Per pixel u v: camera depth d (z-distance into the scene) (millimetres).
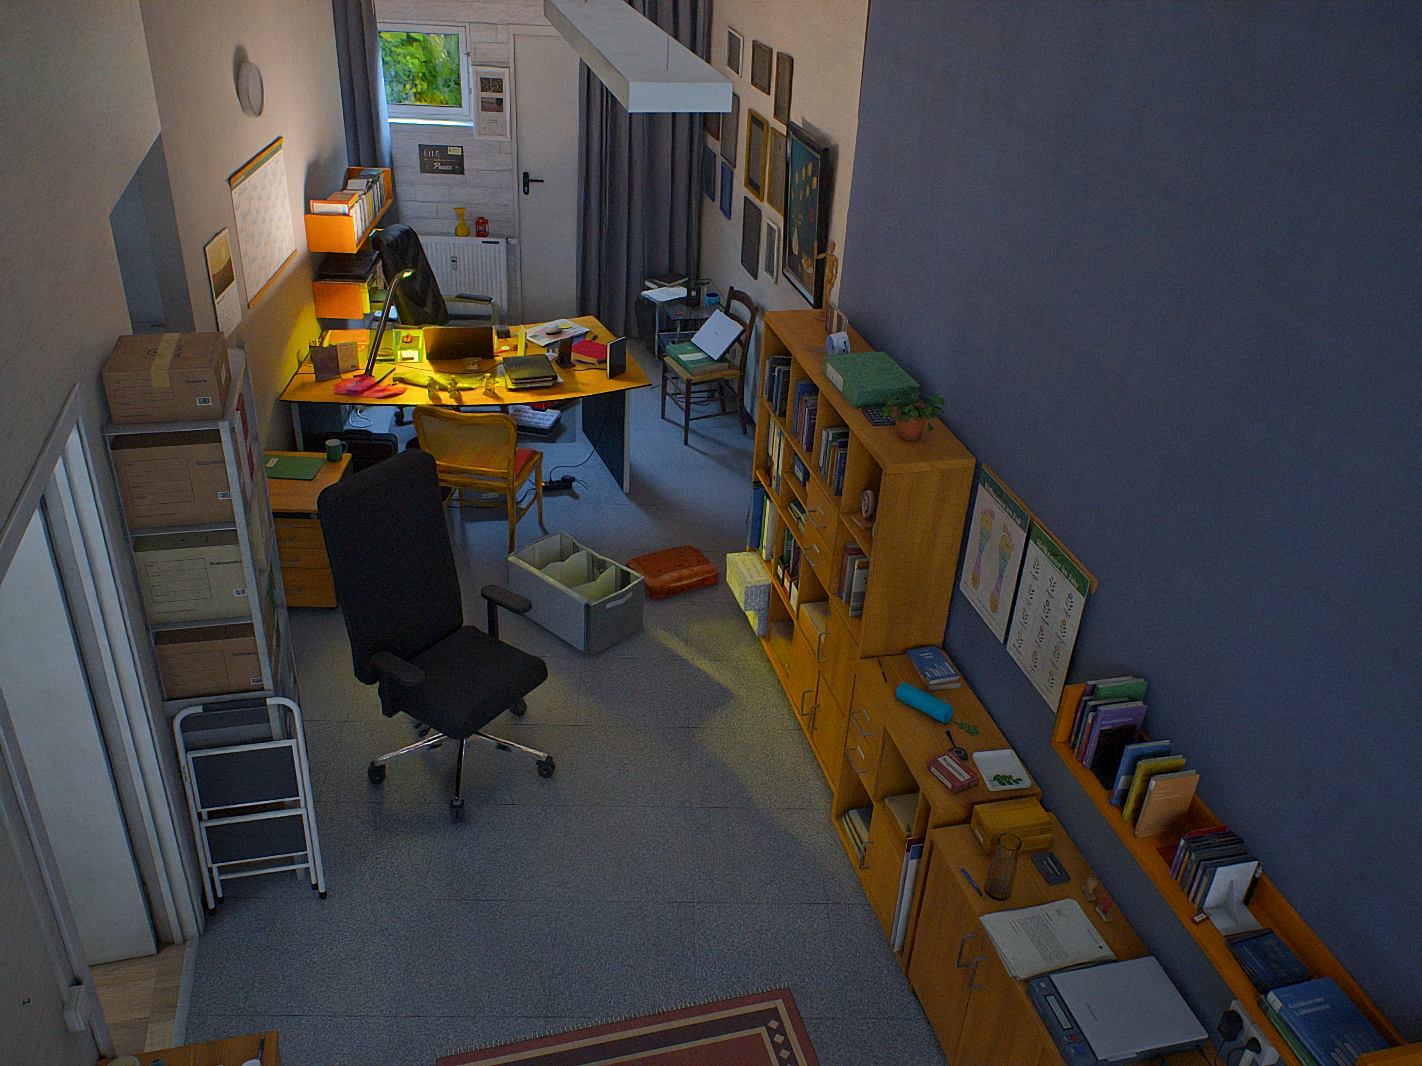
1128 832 3094
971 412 4213
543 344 7089
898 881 4203
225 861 4205
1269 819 2865
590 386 6641
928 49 4311
